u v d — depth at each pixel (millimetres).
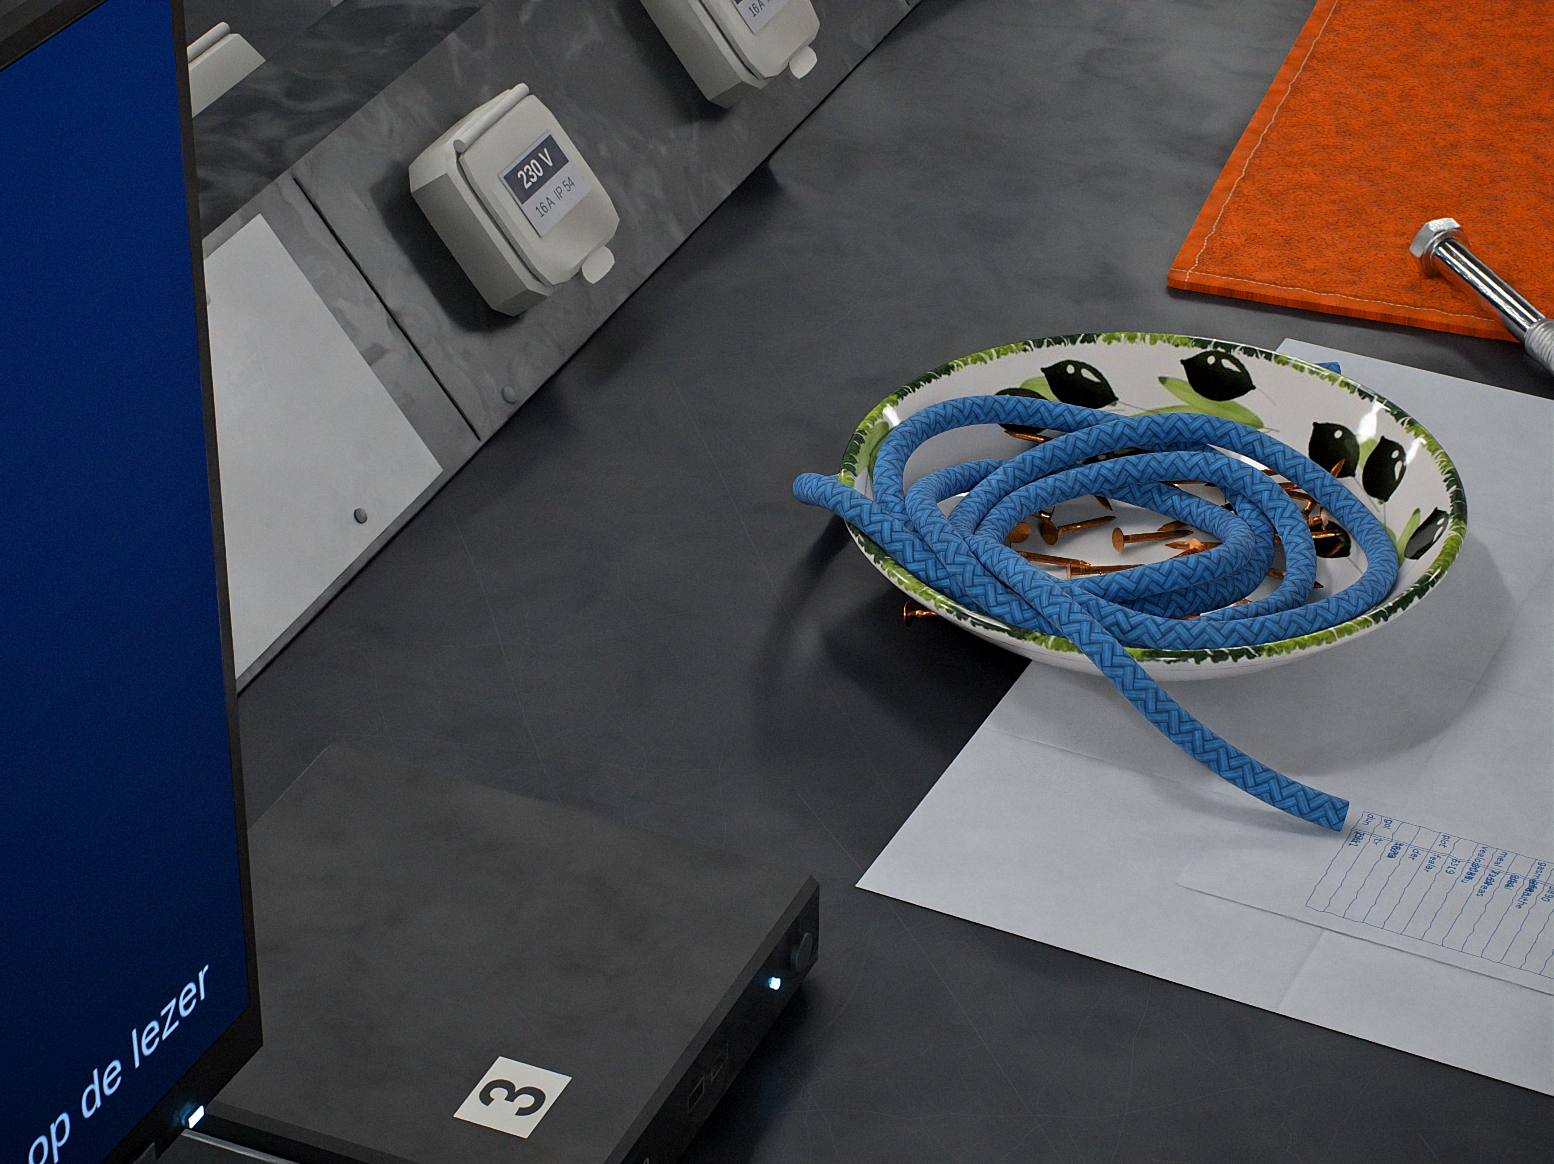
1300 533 1460
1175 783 1385
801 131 1812
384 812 1300
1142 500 1510
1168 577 1413
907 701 1427
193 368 942
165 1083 1015
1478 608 1481
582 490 1547
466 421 1570
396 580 1491
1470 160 1784
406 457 1535
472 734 1407
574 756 1397
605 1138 1165
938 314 1669
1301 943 1310
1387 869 1344
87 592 922
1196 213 1748
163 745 972
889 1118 1235
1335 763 1396
